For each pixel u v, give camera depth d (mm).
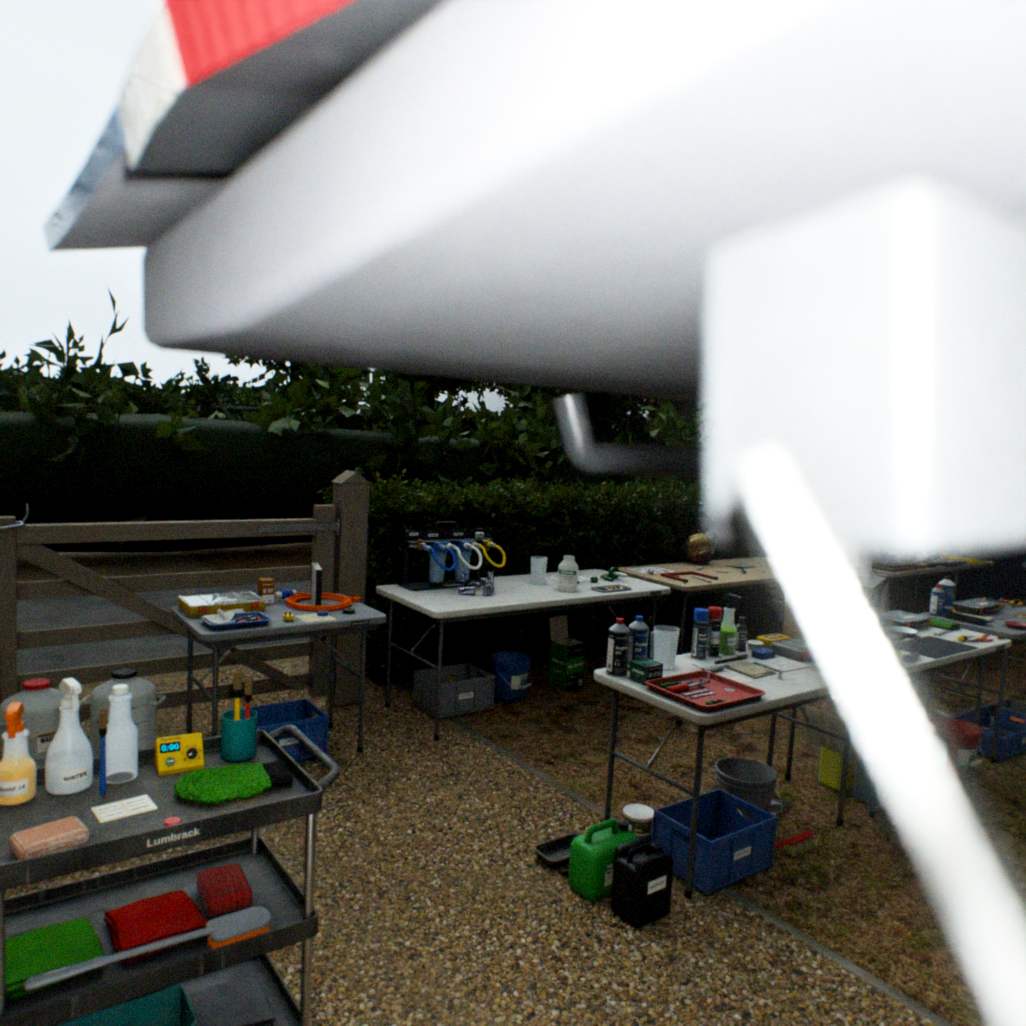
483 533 5053
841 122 125
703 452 491
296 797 1861
